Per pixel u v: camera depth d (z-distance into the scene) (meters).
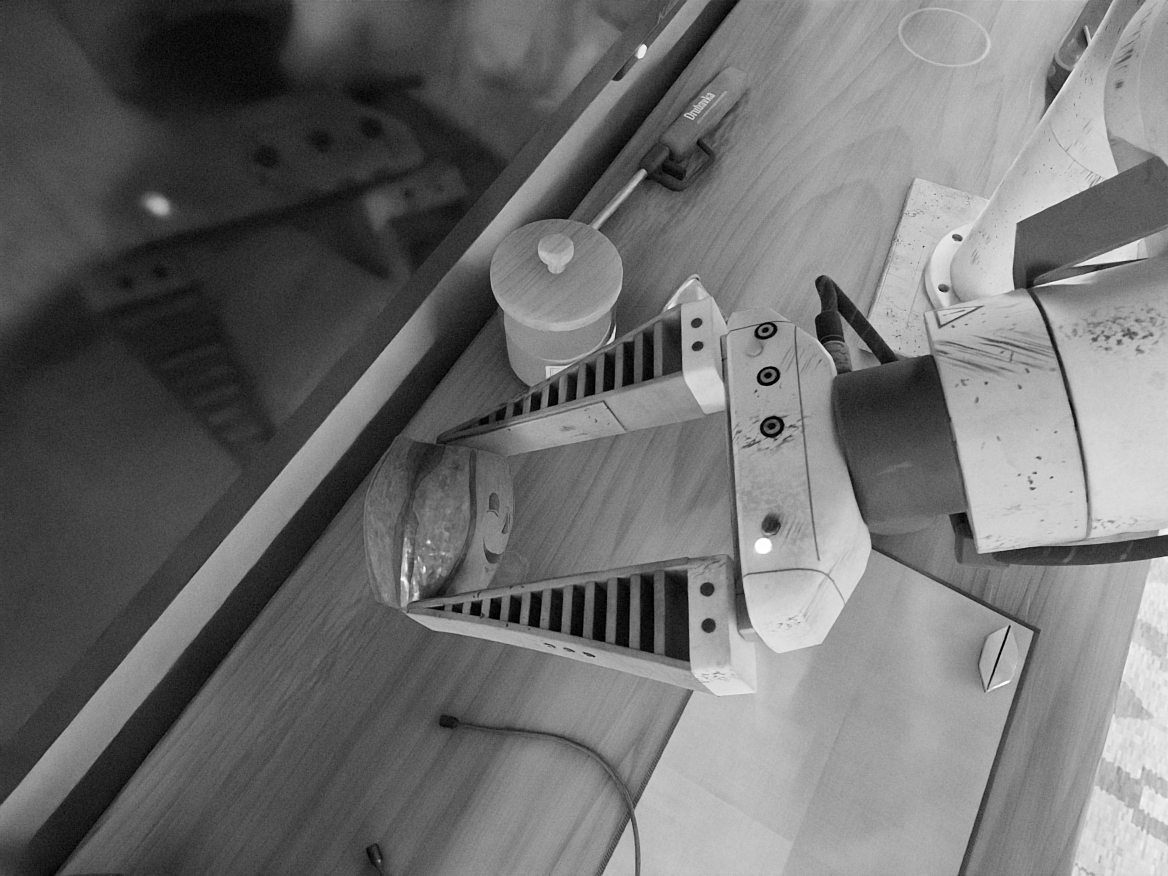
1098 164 0.464
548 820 0.455
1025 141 0.717
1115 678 0.497
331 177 0.152
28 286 0.105
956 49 0.774
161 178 0.116
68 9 0.091
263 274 0.148
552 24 0.202
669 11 0.284
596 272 0.508
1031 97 0.744
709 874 0.442
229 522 0.183
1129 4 0.408
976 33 0.786
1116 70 0.224
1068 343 0.205
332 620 0.507
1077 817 0.460
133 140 0.108
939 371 0.225
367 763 0.468
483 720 0.480
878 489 0.234
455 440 0.329
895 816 0.457
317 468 0.544
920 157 0.705
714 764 0.469
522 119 0.214
